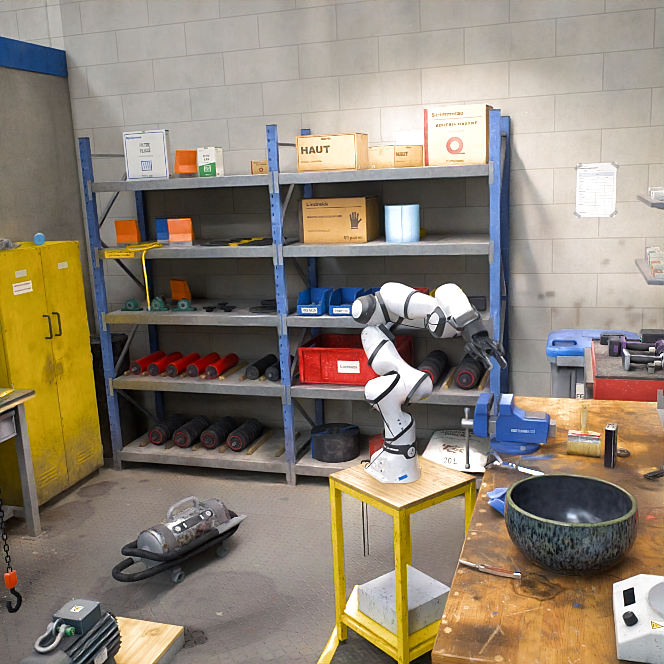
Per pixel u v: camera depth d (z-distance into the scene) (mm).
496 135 3785
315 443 4561
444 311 2484
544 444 2606
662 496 2160
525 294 4496
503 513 2064
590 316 4412
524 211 4398
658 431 2680
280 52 4630
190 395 5336
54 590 3502
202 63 4794
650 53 4035
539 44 4188
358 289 4447
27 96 4729
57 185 5021
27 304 4152
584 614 1612
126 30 4901
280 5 4570
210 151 4437
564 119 4230
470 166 3853
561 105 4220
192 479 4733
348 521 4063
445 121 3991
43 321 4281
